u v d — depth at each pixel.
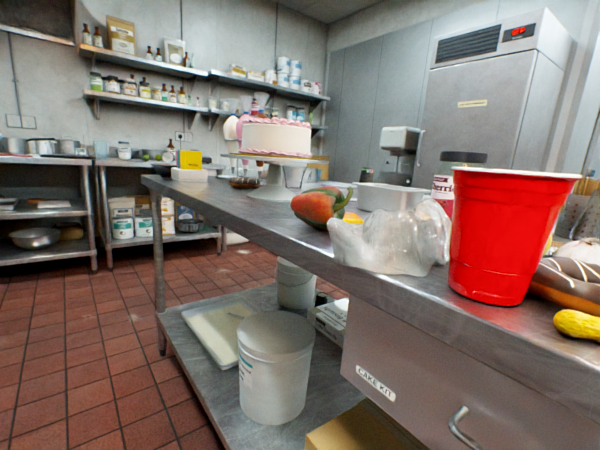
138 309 1.939
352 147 3.836
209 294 2.208
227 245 3.399
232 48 3.326
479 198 0.257
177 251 3.087
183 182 1.118
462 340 0.263
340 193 0.501
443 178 0.597
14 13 2.271
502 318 0.251
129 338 1.641
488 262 0.263
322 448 0.599
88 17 2.557
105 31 2.645
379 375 0.387
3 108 2.379
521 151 2.017
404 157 2.777
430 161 2.365
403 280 0.319
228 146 1.338
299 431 0.882
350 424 0.658
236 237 3.399
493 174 0.244
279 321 0.989
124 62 2.679
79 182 2.779
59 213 2.179
